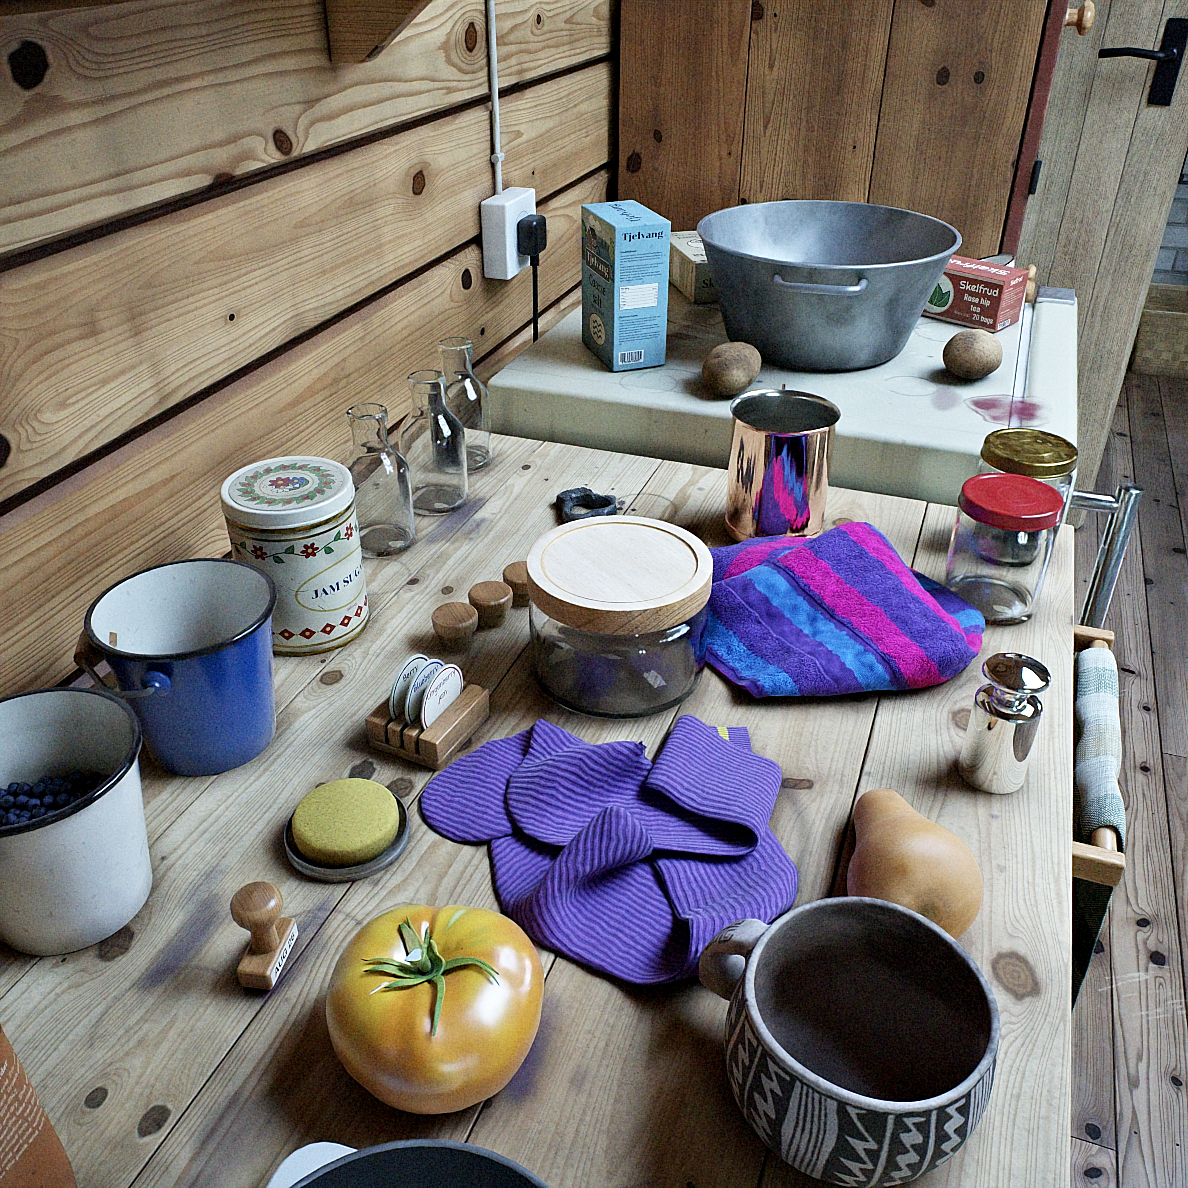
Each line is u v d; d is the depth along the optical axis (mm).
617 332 1133
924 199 1428
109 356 741
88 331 720
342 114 938
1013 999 557
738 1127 499
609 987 564
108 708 603
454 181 1147
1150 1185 1280
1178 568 2454
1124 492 999
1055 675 788
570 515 971
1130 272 2288
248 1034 541
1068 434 1031
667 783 662
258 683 689
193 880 626
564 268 1481
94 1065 527
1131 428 3100
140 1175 482
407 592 886
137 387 771
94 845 554
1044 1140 493
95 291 719
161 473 811
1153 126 2154
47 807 600
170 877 628
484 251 1234
